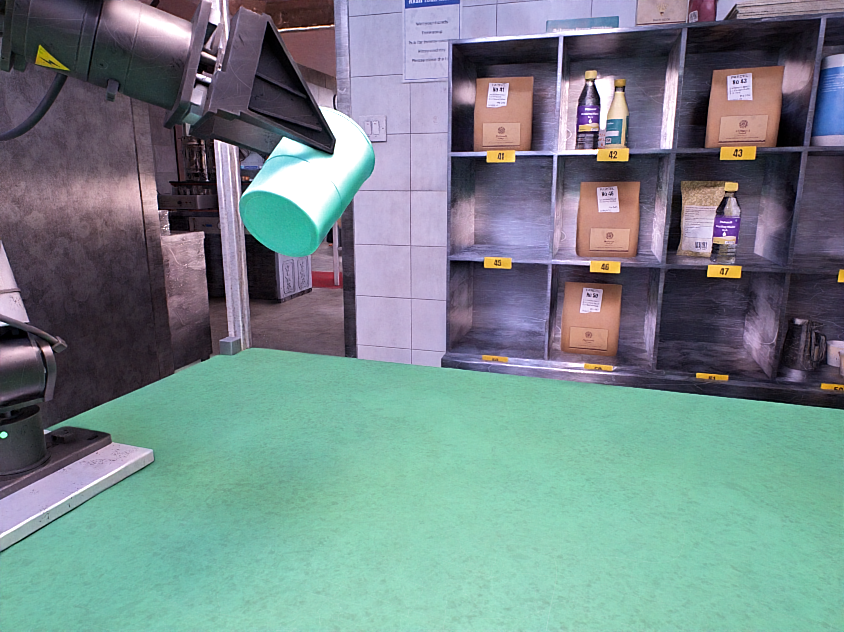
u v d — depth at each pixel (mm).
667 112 1712
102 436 673
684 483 616
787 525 541
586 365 1733
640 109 1869
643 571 478
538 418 784
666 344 1939
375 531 534
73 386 2233
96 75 388
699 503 578
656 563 488
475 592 455
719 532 531
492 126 1759
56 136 2097
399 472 641
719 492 598
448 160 1726
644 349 1883
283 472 641
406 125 2113
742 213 1849
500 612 434
